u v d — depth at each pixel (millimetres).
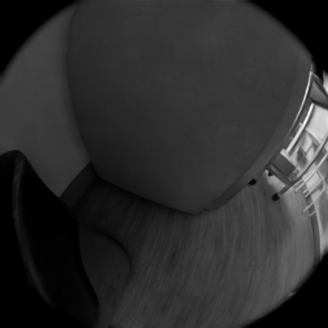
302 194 571
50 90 127
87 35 67
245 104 119
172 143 222
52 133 196
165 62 116
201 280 220
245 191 554
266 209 456
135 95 171
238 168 204
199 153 216
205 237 360
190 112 165
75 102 213
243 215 435
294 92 57
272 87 75
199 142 199
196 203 357
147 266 261
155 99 167
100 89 174
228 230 380
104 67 135
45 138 175
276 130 130
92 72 144
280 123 116
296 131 758
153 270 252
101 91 177
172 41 87
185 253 310
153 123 203
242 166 197
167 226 386
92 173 446
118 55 115
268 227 363
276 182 660
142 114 196
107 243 168
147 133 224
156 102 171
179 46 91
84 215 346
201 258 293
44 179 195
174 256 299
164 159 261
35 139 140
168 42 89
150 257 288
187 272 251
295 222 327
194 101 150
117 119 221
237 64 82
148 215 410
